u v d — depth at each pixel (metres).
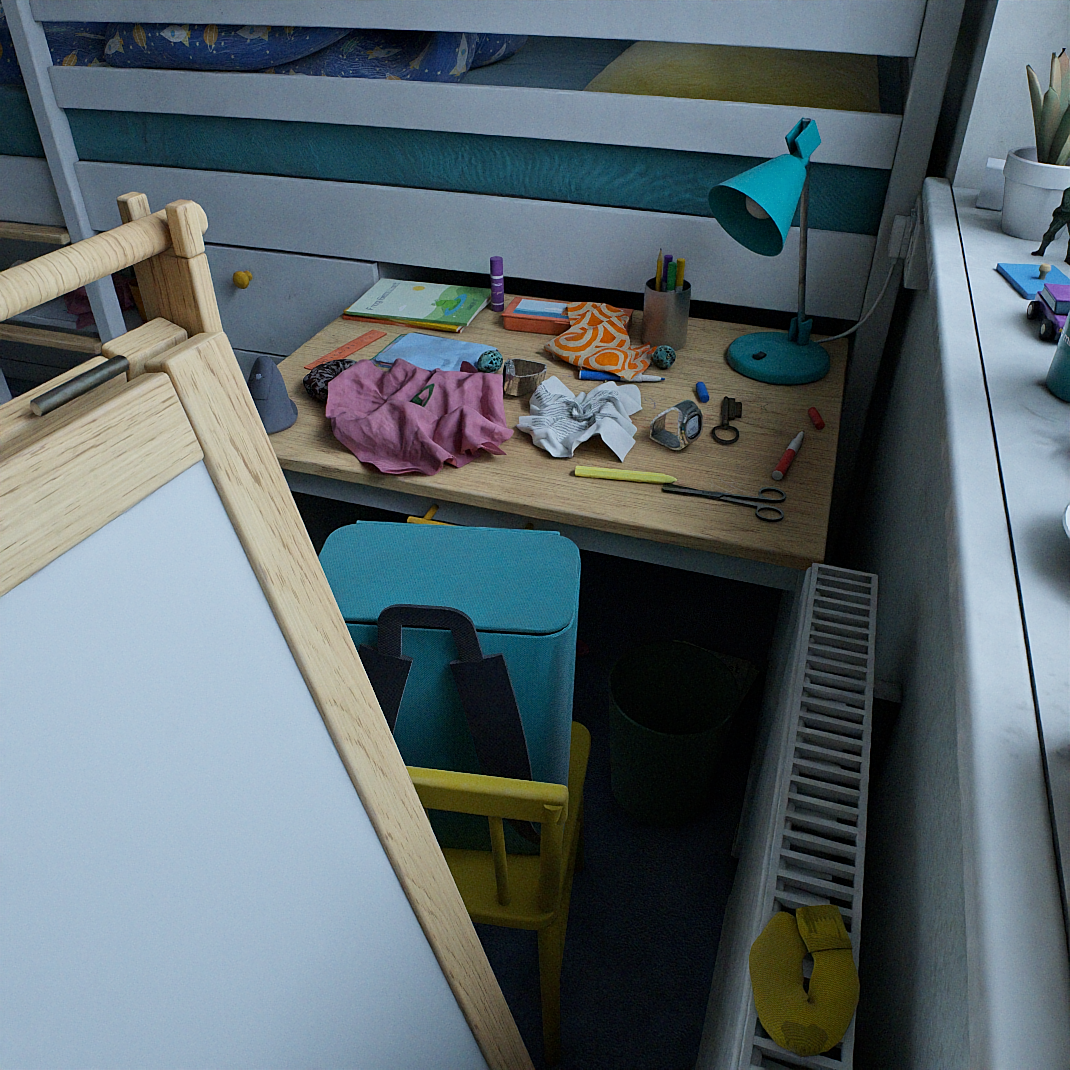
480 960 0.675
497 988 0.700
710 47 1.464
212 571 0.442
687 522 1.020
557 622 0.828
